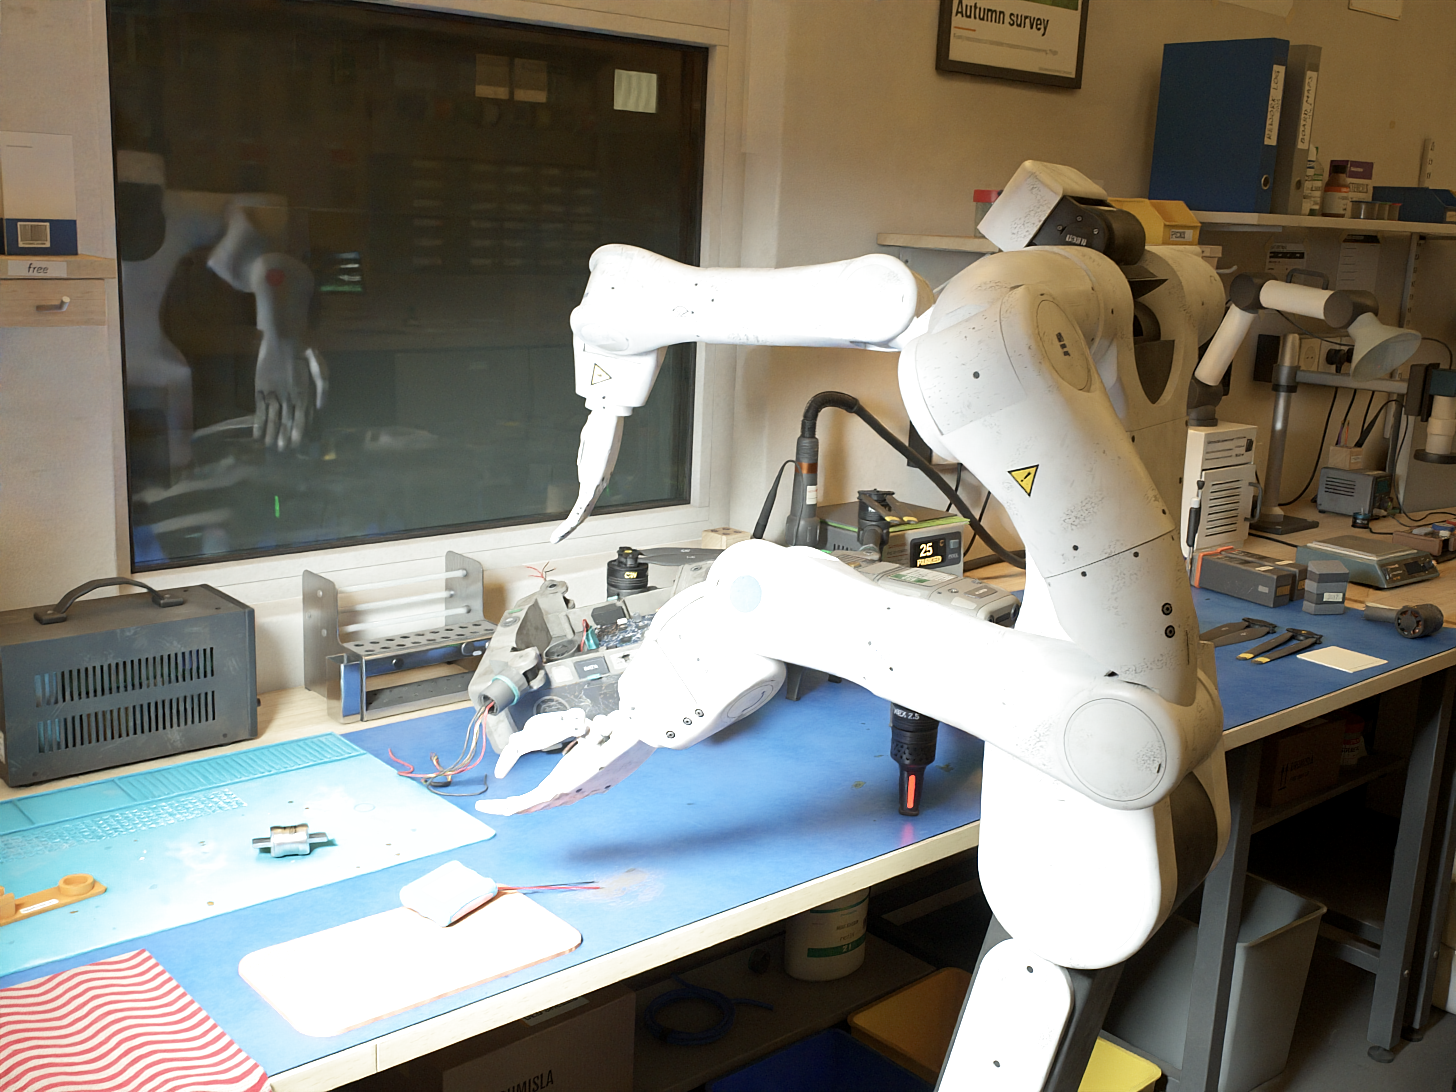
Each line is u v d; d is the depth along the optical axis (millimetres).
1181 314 1245
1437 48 3542
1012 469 986
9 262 1336
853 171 2362
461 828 1478
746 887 1385
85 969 1188
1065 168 1238
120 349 1745
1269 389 3336
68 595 1591
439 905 1272
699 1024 2205
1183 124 2773
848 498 2500
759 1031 2194
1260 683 2076
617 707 1623
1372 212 3022
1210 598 2537
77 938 1232
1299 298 2647
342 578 1993
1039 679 1015
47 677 1540
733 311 1546
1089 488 966
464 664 1980
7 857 1375
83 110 1596
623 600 1700
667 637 1189
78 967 1191
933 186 2489
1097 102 2734
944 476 2653
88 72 1592
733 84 2266
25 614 1600
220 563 1890
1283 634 2304
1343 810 3665
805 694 1941
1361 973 2863
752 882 1396
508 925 1284
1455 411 2901
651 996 2277
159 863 1373
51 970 1186
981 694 1041
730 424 2396
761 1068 2120
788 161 2268
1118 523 964
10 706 1508
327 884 1352
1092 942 1203
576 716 1200
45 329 1614
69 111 1587
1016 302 979
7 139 1345
